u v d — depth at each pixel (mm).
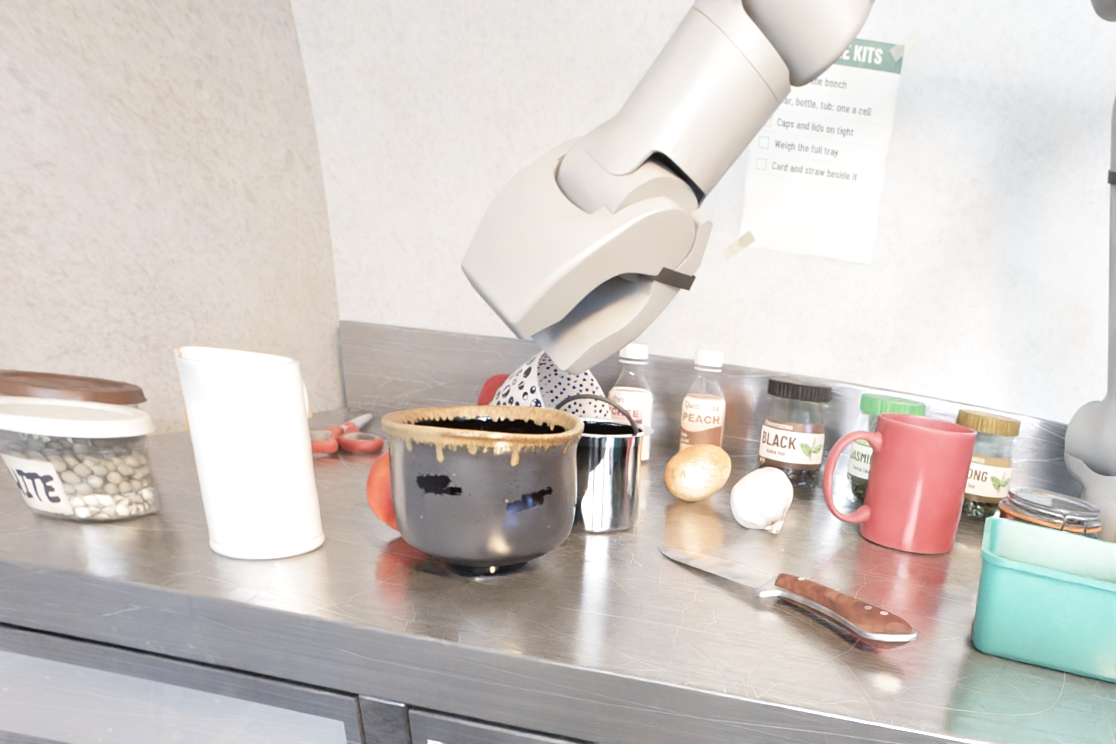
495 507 416
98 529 434
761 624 453
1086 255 781
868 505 638
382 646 379
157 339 667
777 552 581
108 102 607
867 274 813
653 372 845
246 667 394
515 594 438
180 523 464
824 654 429
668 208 405
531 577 465
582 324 458
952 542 651
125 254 630
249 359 424
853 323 839
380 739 407
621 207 397
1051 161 743
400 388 875
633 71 737
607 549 531
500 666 377
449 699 389
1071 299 804
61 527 427
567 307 417
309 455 437
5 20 553
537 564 486
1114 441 660
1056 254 784
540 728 391
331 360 881
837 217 786
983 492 767
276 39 729
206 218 690
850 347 851
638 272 427
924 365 853
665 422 870
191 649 392
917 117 736
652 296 450
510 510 421
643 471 759
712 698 374
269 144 738
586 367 471
